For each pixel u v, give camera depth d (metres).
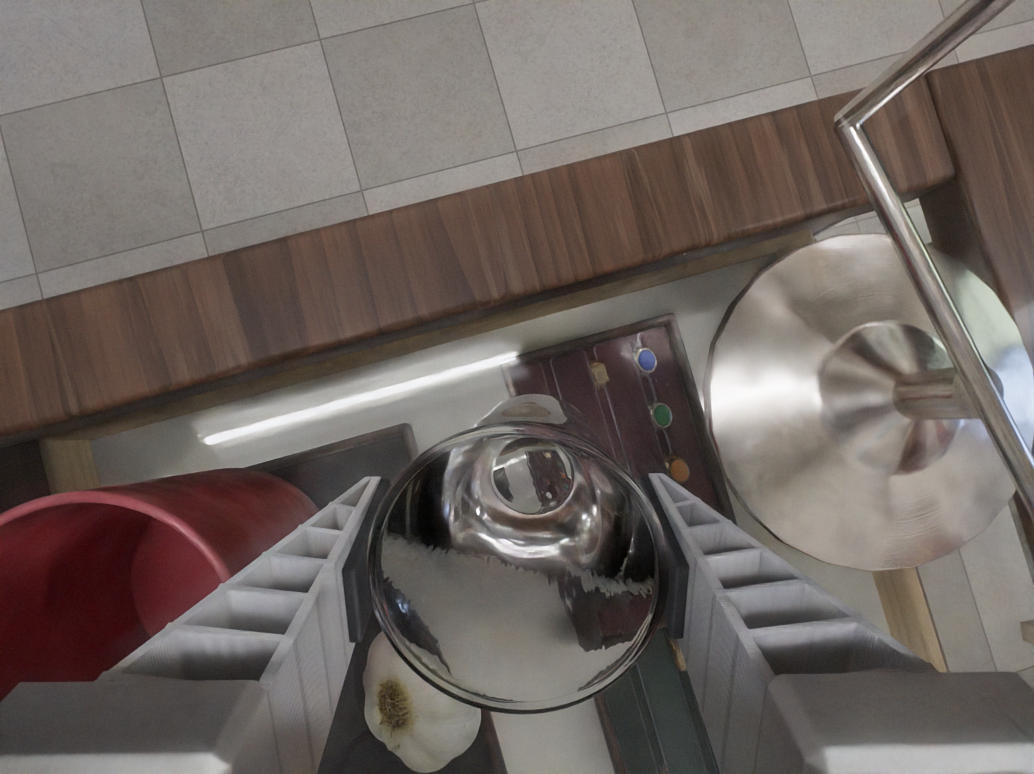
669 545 0.106
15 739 0.060
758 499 0.255
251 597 0.089
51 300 0.253
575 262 0.264
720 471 0.261
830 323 0.254
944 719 0.061
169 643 0.080
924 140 0.275
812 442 0.250
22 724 0.062
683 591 0.102
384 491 0.125
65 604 0.206
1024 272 0.274
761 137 0.271
